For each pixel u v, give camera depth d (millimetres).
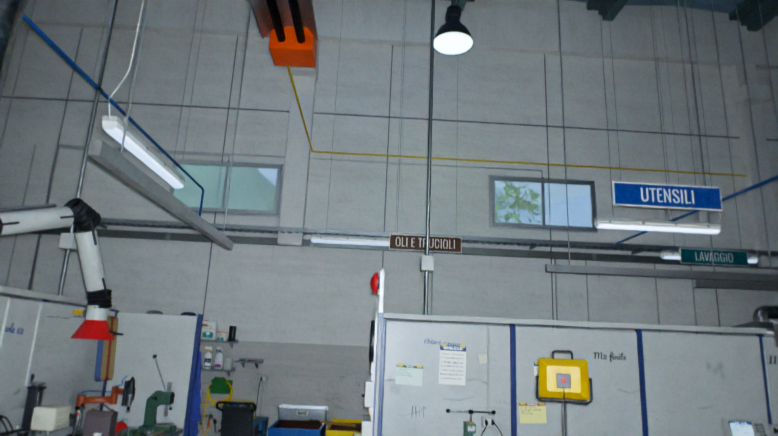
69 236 3939
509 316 7173
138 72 7789
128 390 4022
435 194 7536
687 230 5169
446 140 7738
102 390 4554
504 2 8332
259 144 7602
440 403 4020
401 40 7951
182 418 4568
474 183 7600
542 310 7211
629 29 8165
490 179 7635
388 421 3974
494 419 3960
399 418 3983
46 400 3744
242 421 5816
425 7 8101
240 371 6859
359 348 6991
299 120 7565
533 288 7277
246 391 6804
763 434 3967
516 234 7448
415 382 4045
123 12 7868
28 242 7133
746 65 8095
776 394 4139
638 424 4043
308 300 7111
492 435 3981
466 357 4109
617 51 8063
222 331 6968
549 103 7949
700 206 4148
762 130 7843
